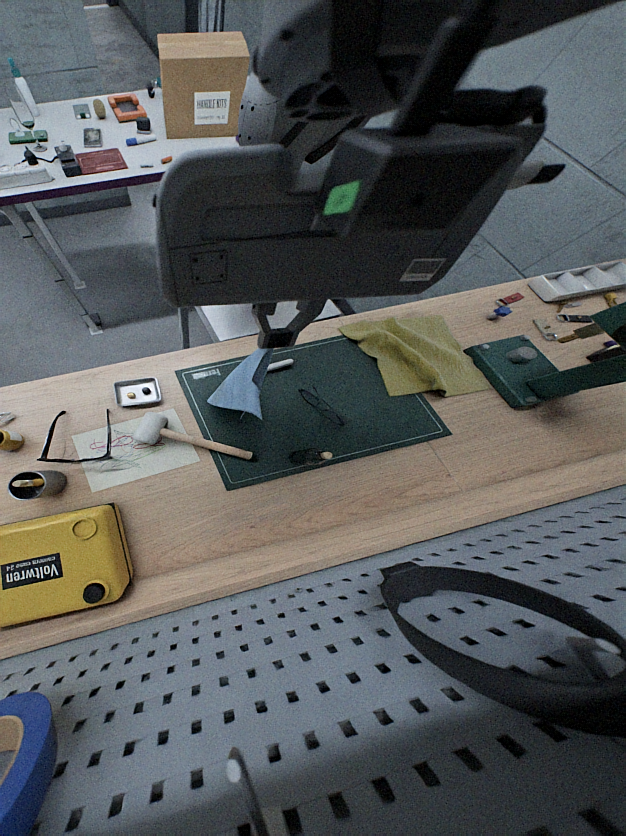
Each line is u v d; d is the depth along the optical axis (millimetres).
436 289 1089
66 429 451
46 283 1690
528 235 800
